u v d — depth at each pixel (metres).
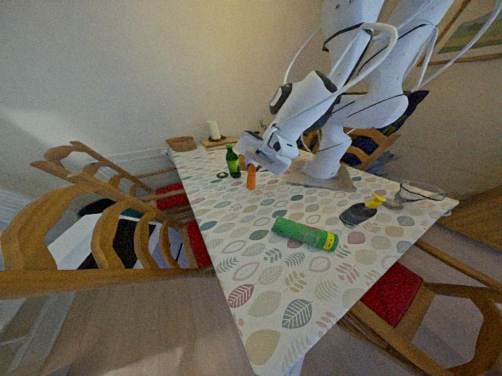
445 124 1.047
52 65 0.626
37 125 0.746
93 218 0.571
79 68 0.663
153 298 0.799
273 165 0.399
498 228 0.855
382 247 0.350
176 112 0.973
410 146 1.270
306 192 0.554
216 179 0.664
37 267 0.194
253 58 0.922
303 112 0.237
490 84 0.838
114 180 0.745
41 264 0.200
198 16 0.693
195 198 0.544
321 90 0.219
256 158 0.342
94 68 0.681
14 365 0.556
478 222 0.913
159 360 0.610
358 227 0.405
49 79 0.651
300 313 0.252
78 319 0.734
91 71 0.684
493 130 0.898
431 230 1.109
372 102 0.348
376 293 0.470
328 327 0.238
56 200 0.281
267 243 0.373
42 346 0.636
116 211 0.405
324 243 0.317
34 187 0.938
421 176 1.304
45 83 0.655
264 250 0.356
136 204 0.505
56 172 0.472
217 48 0.811
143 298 0.800
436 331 0.653
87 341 0.666
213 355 0.616
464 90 0.918
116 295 0.817
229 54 0.855
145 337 0.670
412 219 0.421
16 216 0.222
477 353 0.298
